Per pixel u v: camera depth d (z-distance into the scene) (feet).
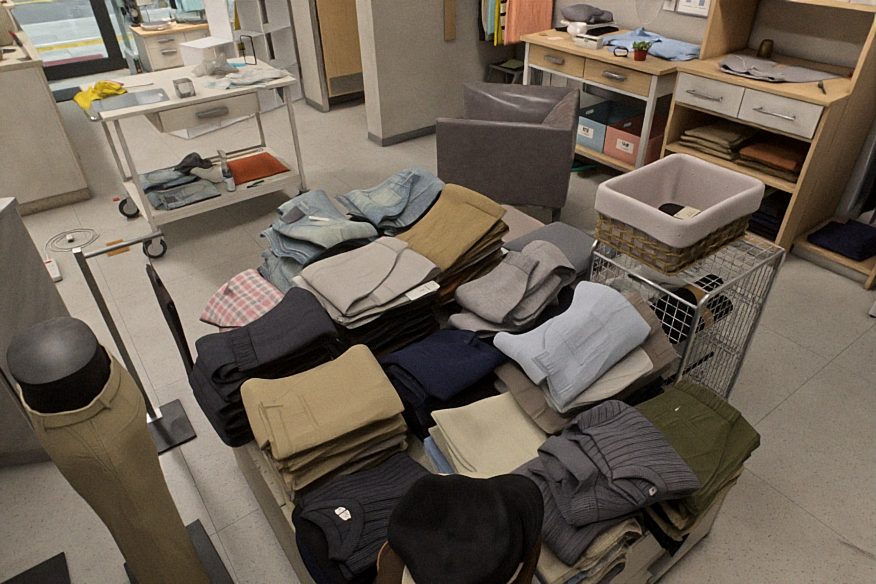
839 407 7.408
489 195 10.122
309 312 5.303
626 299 5.061
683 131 11.036
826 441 6.973
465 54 15.114
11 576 5.808
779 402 7.497
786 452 6.853
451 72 15.117
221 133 15.941
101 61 21.138
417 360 5.099
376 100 14.339
